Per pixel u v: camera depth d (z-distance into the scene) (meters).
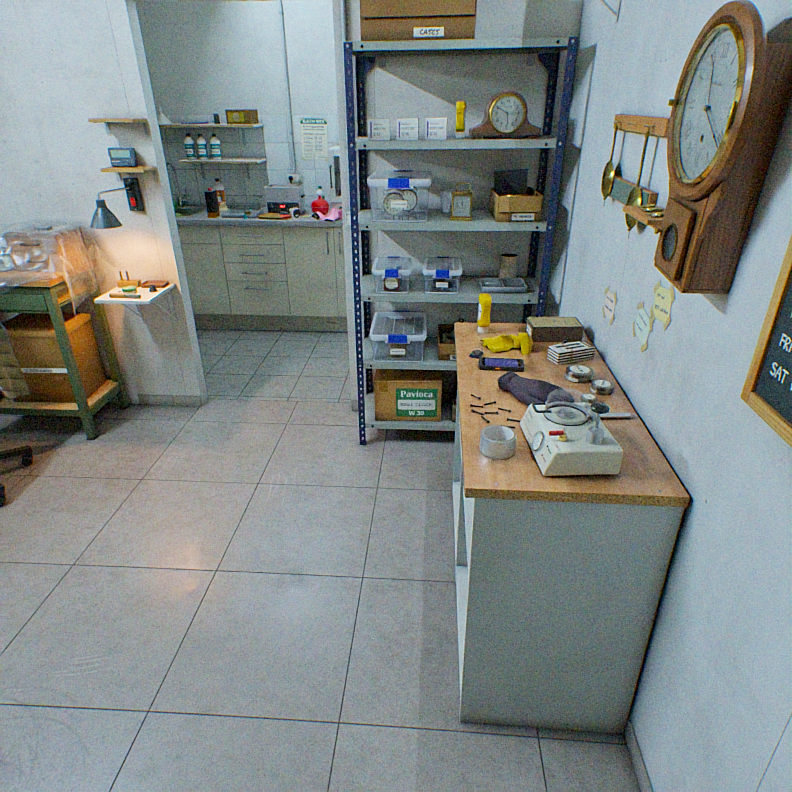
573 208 2.565
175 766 1.663
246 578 2.302
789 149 1.011
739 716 1.122
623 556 1.427
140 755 1.693
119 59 2.764
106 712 1.811
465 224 2.601
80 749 1.712
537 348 2.117
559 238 2.836
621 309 1.865
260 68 4.396
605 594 1.488
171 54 4.403
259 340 4.608
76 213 3.117
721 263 1.162
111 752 1.702
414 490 2.809
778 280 0.997
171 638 2.052
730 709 1.154
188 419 3.464
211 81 4.463
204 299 4.667
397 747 1.701
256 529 2.565
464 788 1.601
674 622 1.414
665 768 1.457
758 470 1.070
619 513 1.368
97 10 2.681
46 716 1.805
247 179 4.769
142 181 3.013
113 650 2.012
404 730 1.745
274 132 4.589
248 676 1.913
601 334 2.078
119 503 2.744
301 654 1.985
